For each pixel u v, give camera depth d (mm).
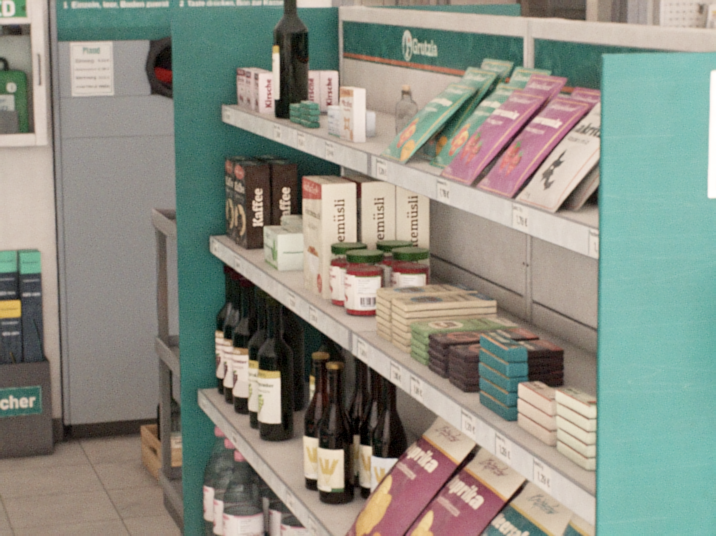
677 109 1892
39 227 5842
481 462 2906
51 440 5805
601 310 1903
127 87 5832
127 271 5922
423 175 2799
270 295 3885
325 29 4254
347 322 3201
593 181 2351
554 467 2255
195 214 4235
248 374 3913
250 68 4176
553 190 2354
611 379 1918
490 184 2561
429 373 2794
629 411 1929
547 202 2360
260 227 4039
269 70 4232
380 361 2950
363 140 3293
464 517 2798
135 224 5906
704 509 1971
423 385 2738
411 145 2940
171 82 6047
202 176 4226
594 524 1947
